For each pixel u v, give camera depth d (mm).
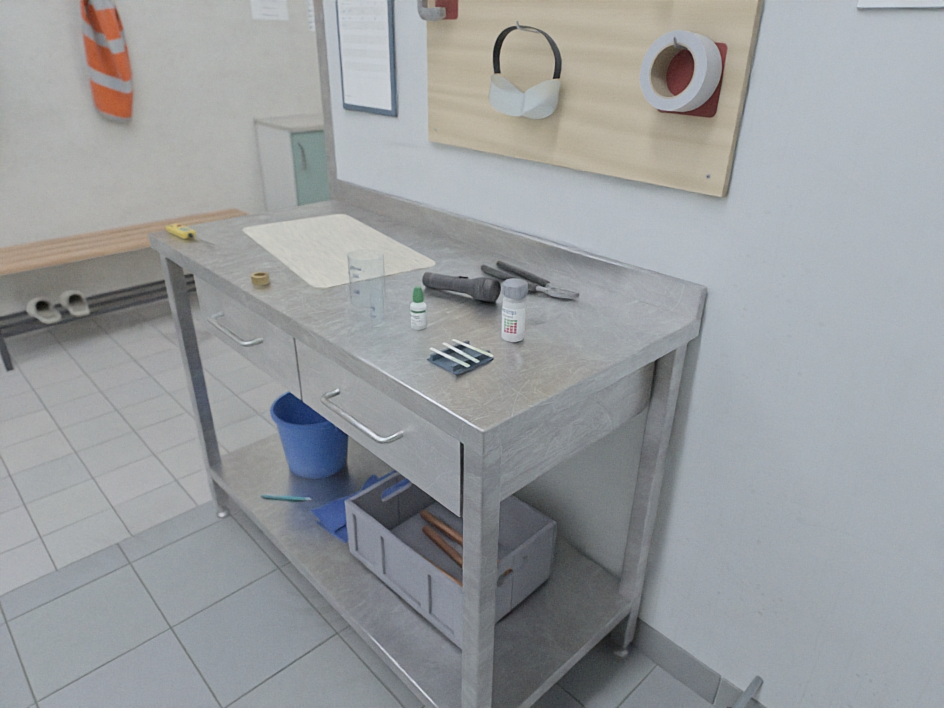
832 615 1186
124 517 2002
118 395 2655
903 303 947
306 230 1634
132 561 1840
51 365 2878
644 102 1124
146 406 2582
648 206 1206
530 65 1277
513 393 928
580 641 1383
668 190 1166
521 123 1338
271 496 1782
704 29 1013
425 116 1577
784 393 1123
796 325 1072
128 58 2953
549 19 1213
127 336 3153
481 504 917
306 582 1779
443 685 1286
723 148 1049
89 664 1543
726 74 1010
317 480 1859
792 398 1115
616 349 1059
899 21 851
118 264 3335
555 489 1648
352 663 1555
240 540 1920
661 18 1058
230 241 1556
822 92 941
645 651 1576
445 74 1454
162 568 1818
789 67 962
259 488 1824
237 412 2551
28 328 2856
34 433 2403
